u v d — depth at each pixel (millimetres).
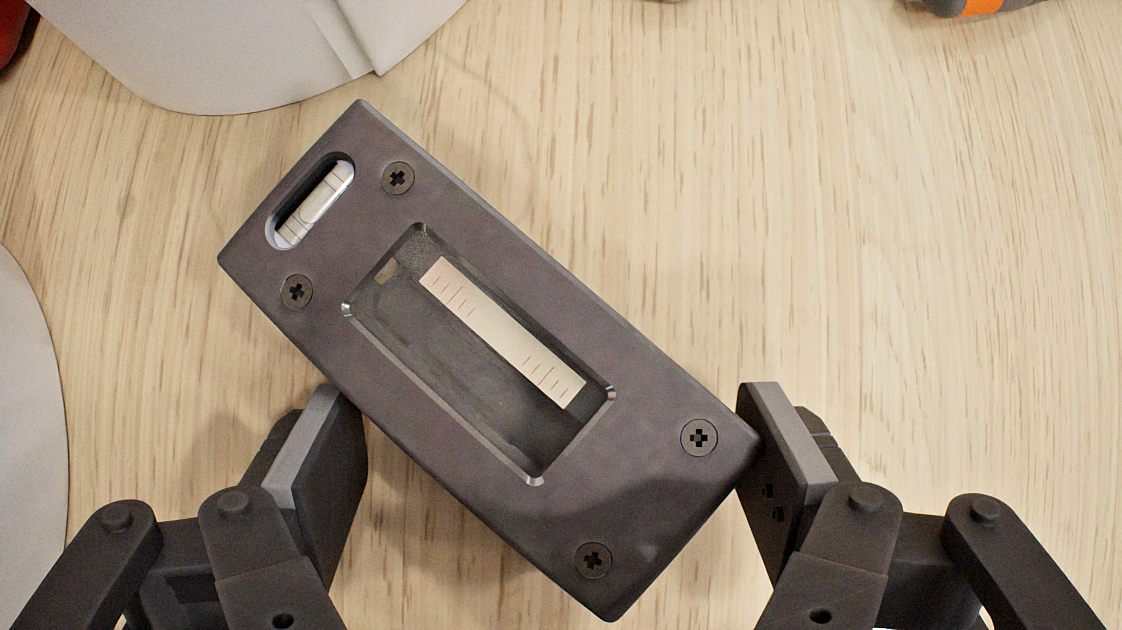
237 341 165
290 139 172
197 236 168
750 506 124
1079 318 169
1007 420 165
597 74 176
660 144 173
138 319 165
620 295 168
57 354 163
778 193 172
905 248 171
